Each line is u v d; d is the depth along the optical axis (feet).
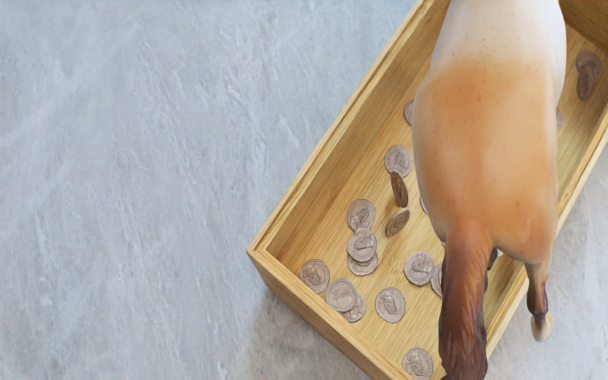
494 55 0.521
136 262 1.213
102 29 1.349
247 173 1.261
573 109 1.285
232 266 1.213
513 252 0.559
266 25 1.349
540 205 0.534
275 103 1.301
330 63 1.325
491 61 0.519
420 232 1.215
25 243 1.223
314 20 1.352
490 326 0.985
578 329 1.187
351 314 1.169
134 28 1.349
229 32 1.344
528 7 0.546
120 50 1.335
